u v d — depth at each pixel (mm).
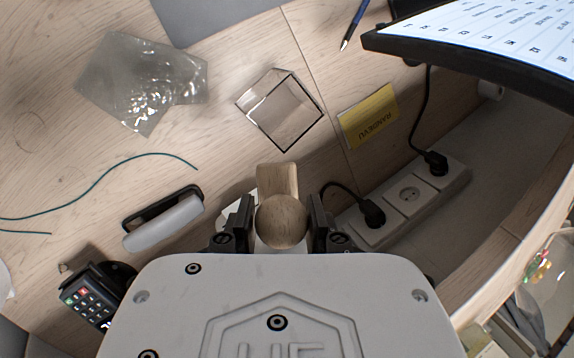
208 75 334
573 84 93
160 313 60
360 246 441
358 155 497
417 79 469
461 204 430
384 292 69
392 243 436
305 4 333
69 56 247
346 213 548
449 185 437
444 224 421
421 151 490
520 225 176
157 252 428
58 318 401
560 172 180
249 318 60
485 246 183
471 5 240
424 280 74
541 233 205
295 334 57
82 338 449
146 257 423
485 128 529
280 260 82
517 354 1419
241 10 305
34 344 375
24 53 213
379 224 437
